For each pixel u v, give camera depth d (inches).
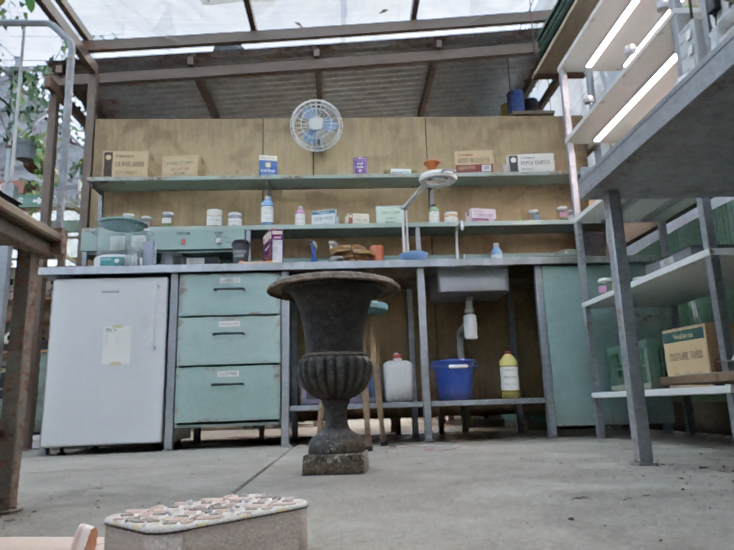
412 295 142.12
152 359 115.31
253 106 190.40
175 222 147.68
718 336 73.97
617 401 117.25
